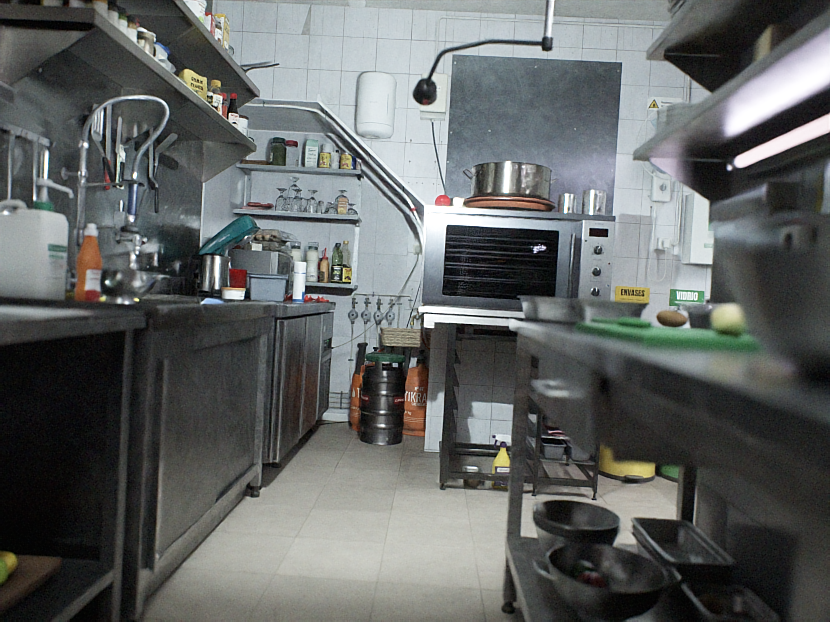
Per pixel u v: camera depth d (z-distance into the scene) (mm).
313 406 3705
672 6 1852
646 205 3781
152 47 2399
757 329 556
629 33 3768
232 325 2313
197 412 2043
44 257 1703
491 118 3796
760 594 1573
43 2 2067
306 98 3826
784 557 1477
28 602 1397
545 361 1333
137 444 1663
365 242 4588
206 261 3393
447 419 3095
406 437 4201
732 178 1855
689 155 1831
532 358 3332
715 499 1842
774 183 1496
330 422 4533
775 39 1285
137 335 1658
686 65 1870
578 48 3778
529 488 3222
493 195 3153
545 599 1553
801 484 447
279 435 2888
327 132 4558
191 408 1989
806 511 434
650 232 3783
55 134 2315
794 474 456
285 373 2935
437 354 3828
